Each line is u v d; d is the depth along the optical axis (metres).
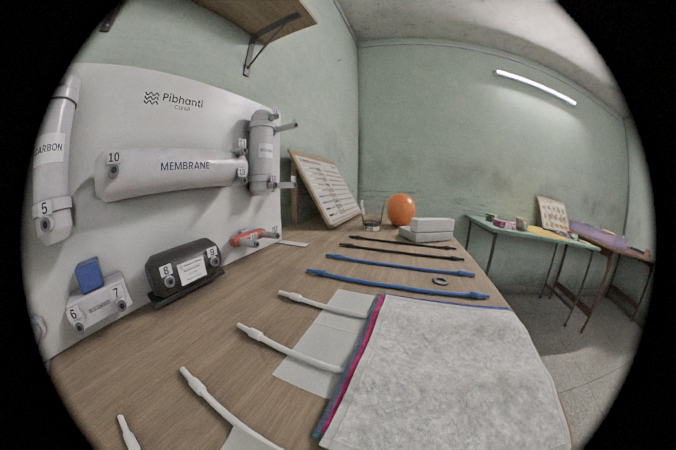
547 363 0.515
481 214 1.399
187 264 0.197
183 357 0.121
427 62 1.165
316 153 0.924
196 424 0.065
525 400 0.060
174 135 0.188
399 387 0.110
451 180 1.441
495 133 1.140
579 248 0.894
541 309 1.019
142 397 0.060
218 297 0.235
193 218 0.257
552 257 1.068
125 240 0.142
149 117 0.137
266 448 0.064
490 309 0.190
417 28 0.954
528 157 1.045
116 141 0.101
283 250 0.447
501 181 1.241
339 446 0.071
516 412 0.056
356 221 0.830
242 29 0.297
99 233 0.101
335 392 0.114
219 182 0.249
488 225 0.946
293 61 0.575
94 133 0.064
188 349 0.133
